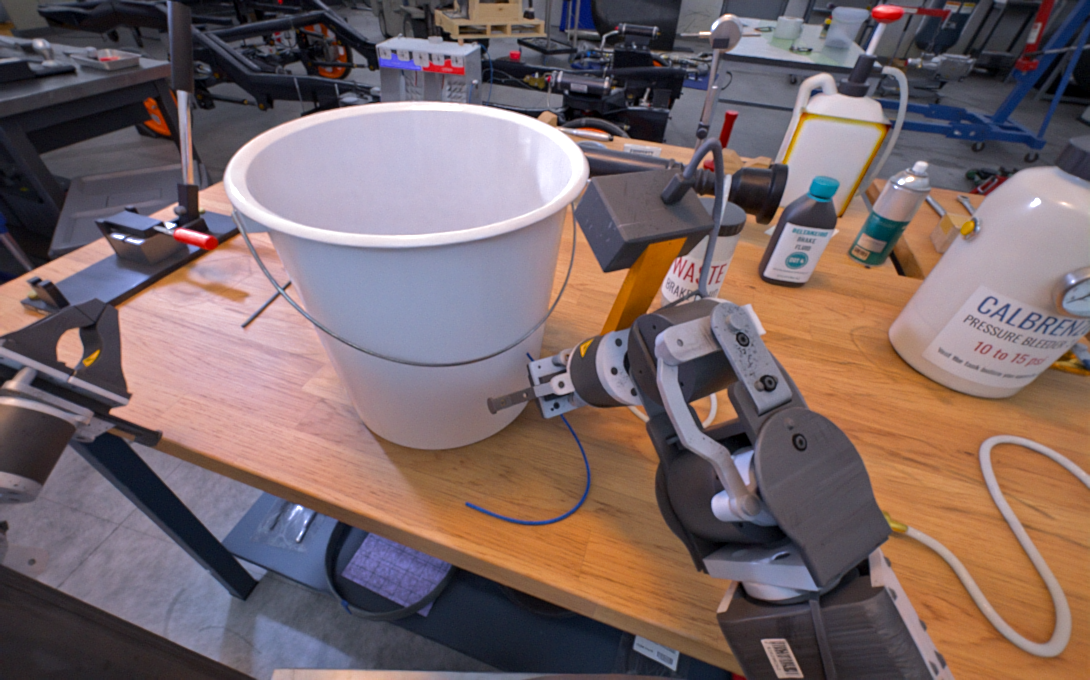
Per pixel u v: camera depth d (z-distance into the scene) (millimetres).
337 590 1018
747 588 234
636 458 474
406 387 392
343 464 452
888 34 6632
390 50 2206
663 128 2567
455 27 4336
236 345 567
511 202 505
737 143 3875
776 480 203
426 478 445
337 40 4099
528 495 437
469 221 542
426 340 350
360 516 421
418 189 516
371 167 481
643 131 2610
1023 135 3844
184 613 1126
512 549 399
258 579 1191
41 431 308
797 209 649
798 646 205
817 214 640
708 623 364
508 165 484
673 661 933
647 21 6382
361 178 479
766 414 219
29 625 70
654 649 945
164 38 3223
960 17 5844
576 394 347
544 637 971
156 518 869
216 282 659
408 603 1002
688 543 269
